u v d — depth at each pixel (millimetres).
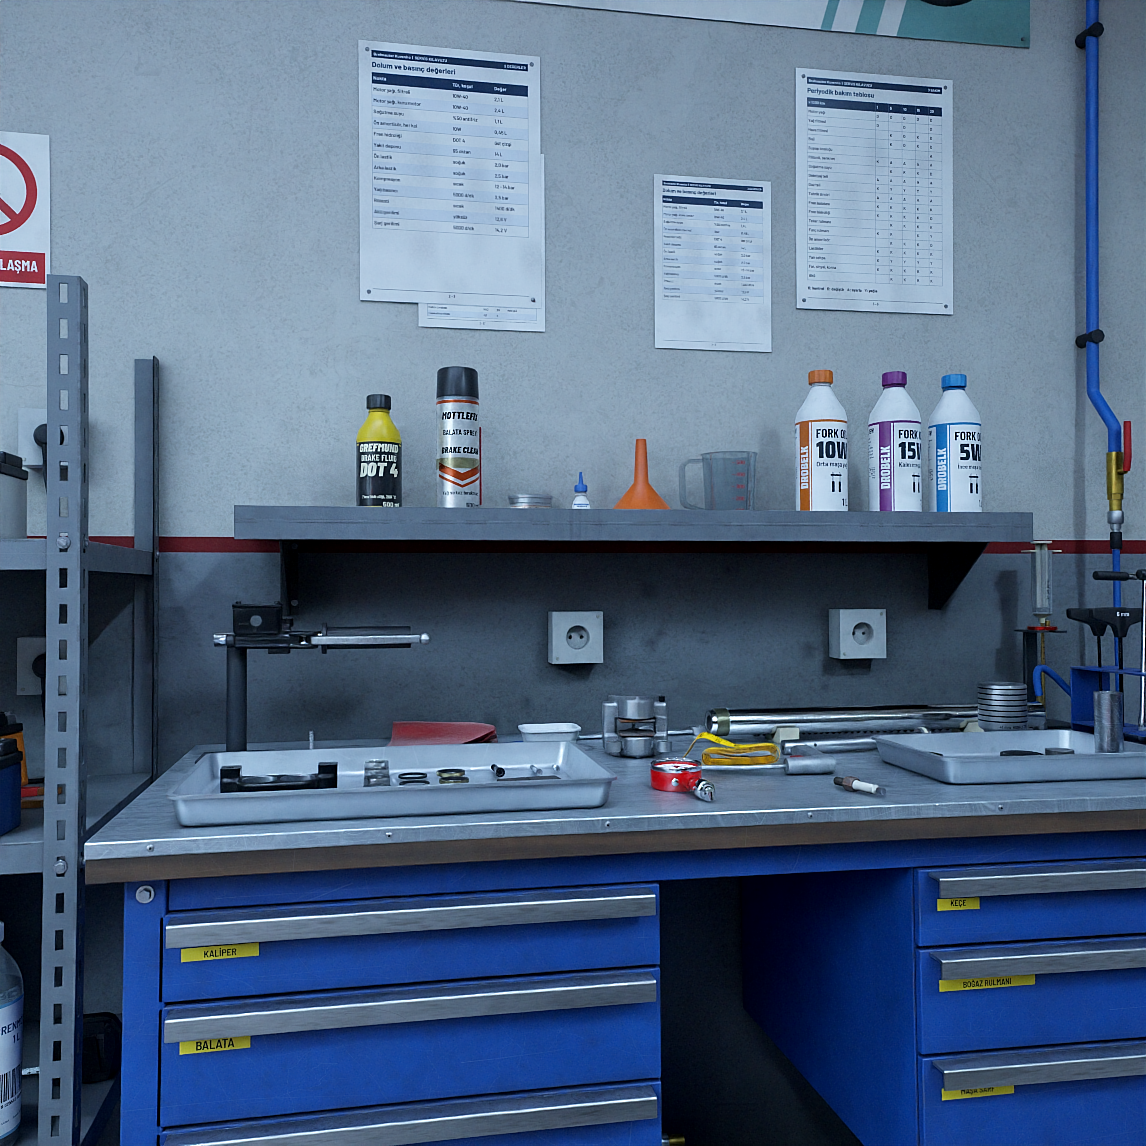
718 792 1252
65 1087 1204
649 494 1682
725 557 1837
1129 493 1985
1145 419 1994
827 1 1889
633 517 1602
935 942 1220
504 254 1773
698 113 1844
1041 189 1963
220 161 1695
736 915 1827
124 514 1657
